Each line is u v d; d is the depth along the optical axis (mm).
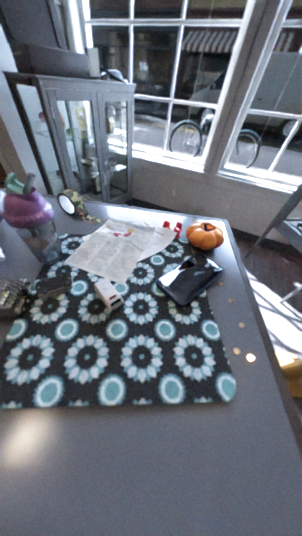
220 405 223
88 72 1079
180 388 228
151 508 165
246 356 266
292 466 190
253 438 204
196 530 159
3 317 281
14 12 912
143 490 172
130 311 299
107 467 180
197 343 270
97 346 256
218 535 158
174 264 385
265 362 262
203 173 1612
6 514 157
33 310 287
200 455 191
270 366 259
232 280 371
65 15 1321
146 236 446
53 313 286
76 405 209
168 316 298
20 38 959
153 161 1742
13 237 415
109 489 171
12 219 262
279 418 218
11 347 247
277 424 214
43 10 981
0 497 163
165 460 187
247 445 199
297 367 893
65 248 395
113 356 249
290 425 214
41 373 228
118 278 346
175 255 406
